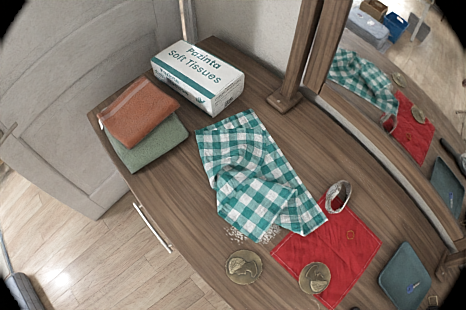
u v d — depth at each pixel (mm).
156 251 1218
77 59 596
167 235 444
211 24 734
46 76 531
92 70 688
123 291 1092
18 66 416
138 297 1084
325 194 486
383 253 420
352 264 414
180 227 453
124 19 634
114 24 618
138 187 487
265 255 430
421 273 376
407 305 345
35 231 1189
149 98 515
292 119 574
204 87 521
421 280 370
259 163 513
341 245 434
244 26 627
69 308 978
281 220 451
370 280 394
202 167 512
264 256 429
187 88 543
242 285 403
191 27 805
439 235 441
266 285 403
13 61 386
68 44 529
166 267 1179
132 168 483
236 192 476
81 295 1040
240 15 604
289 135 552
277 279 408
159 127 502
